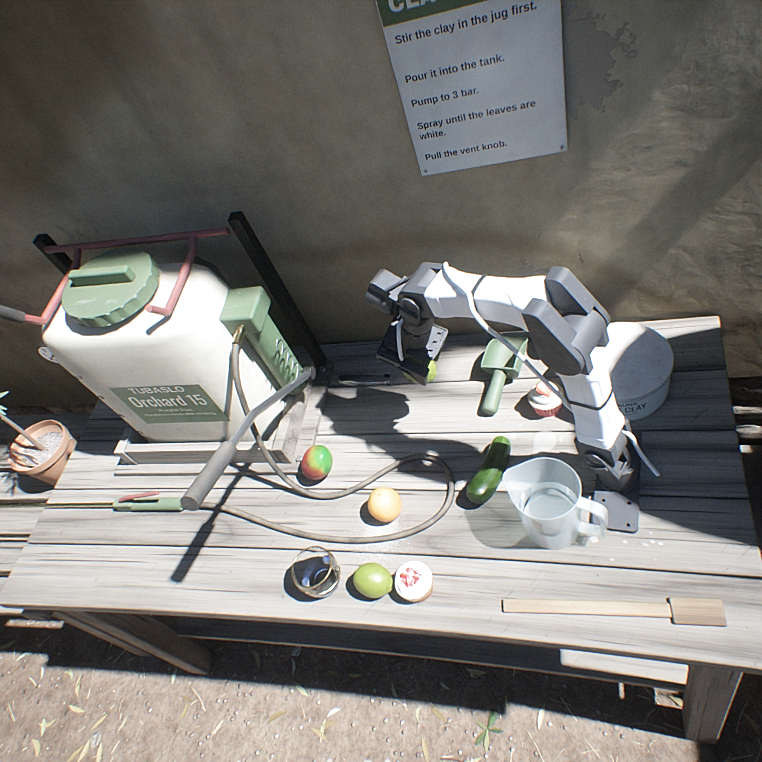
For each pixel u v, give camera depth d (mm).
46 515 1551
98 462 1601
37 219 1437
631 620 1063
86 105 1183
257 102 1118
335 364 1561
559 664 1537
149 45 1074
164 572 1367
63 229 1448
